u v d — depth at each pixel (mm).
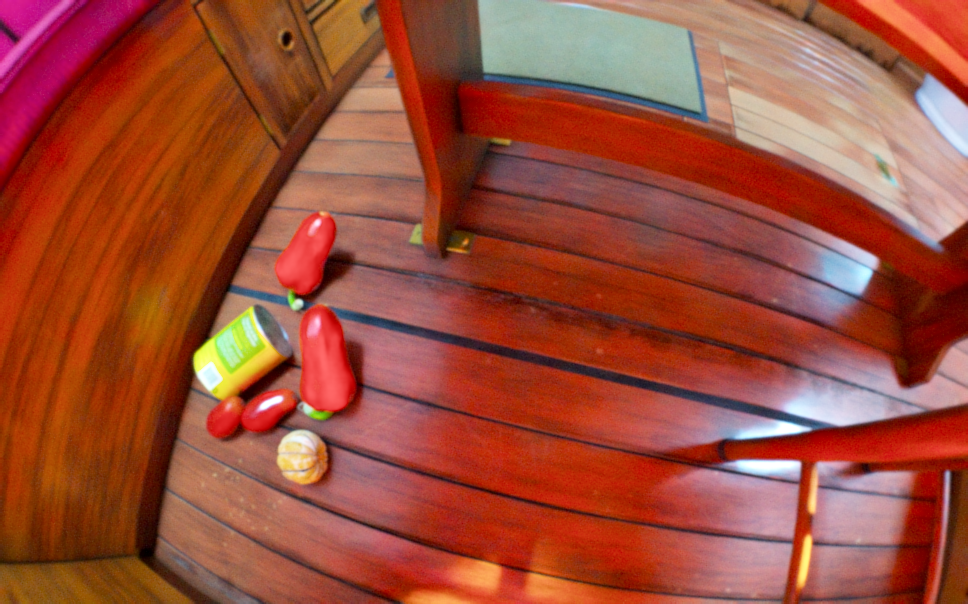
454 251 478
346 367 388
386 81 589
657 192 509
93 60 134
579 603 364
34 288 167
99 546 255
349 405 423
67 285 206
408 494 397
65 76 114
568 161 523
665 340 446
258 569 365
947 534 320
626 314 455
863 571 355
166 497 383
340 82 553
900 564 351
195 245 374
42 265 171
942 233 527
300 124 504
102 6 106
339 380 379
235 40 296
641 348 443
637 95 562
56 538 192
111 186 227
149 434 348
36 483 176
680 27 655
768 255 483
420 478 402
